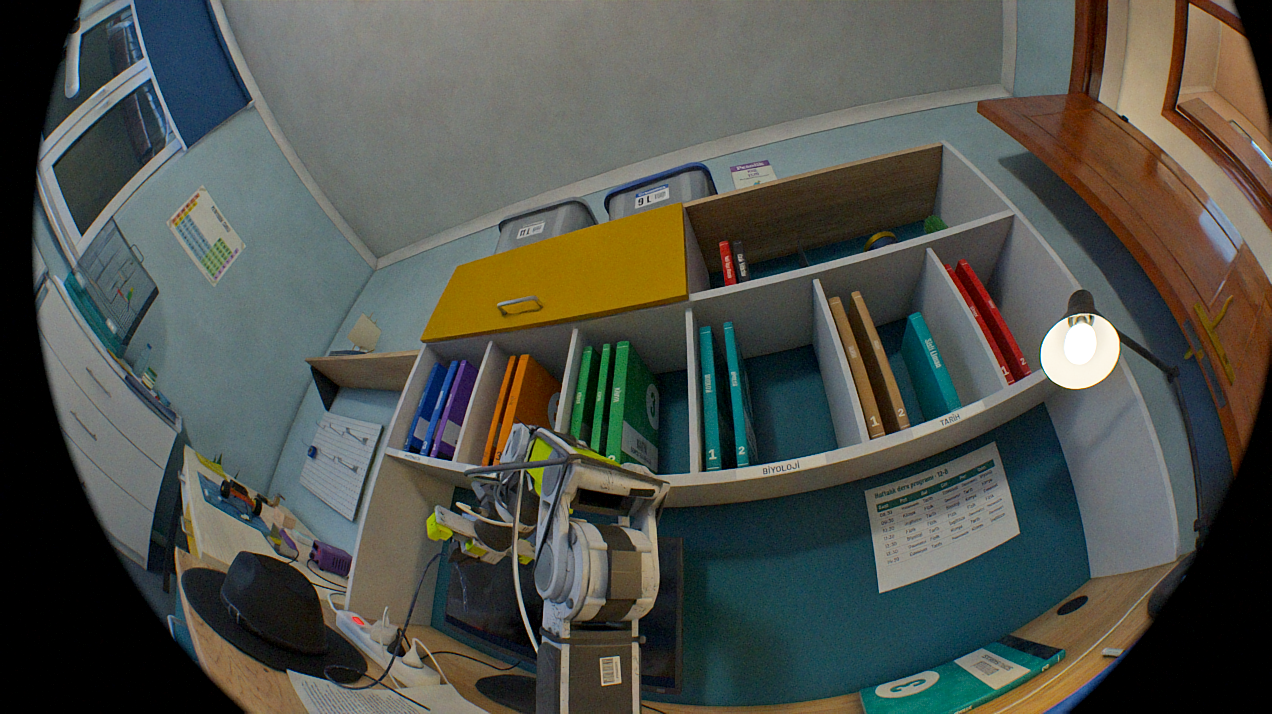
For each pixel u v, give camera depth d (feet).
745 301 2.137
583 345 2.370
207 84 2.500
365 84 4.315
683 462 2.142
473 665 0.918
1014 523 0.887
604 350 2.229
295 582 0.518
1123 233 1.039
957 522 1.124
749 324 2.297
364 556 1.253
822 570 1.300
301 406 4.130
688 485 1.338
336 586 1.085
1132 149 1.264
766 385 2.370
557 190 5.785
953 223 2.461
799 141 4.751
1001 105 2.506
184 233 2.315
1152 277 0.727
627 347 2.195
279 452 3.278
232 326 3.159
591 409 2.035
